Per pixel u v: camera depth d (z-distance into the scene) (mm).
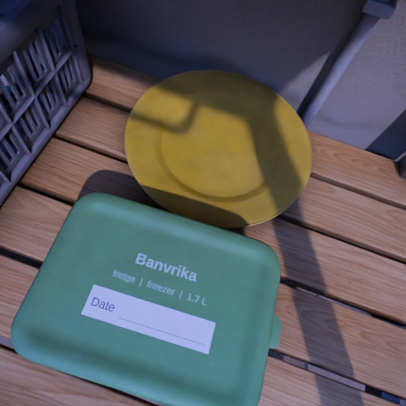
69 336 269
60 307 277
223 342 281
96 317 277
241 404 260
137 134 439
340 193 462
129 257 304
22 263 367
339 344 371
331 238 429
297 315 379
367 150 557
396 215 458
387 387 357
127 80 506
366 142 543
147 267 302
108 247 305
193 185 430
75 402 316
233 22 441
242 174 447
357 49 397
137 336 275
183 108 484
